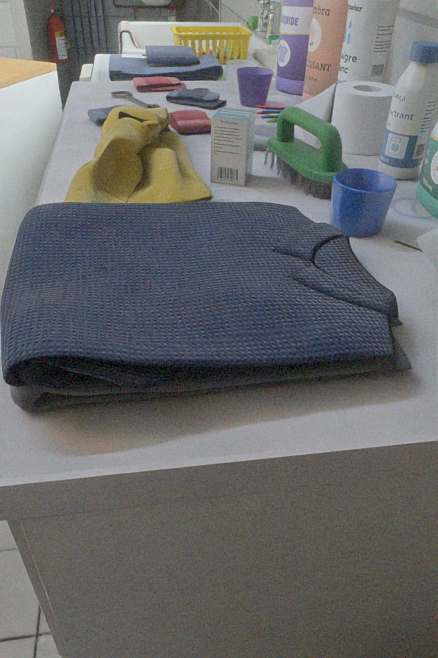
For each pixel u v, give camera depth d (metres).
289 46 1.034
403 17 1.009
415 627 0.551
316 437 0.350
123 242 0.487
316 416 0.365
